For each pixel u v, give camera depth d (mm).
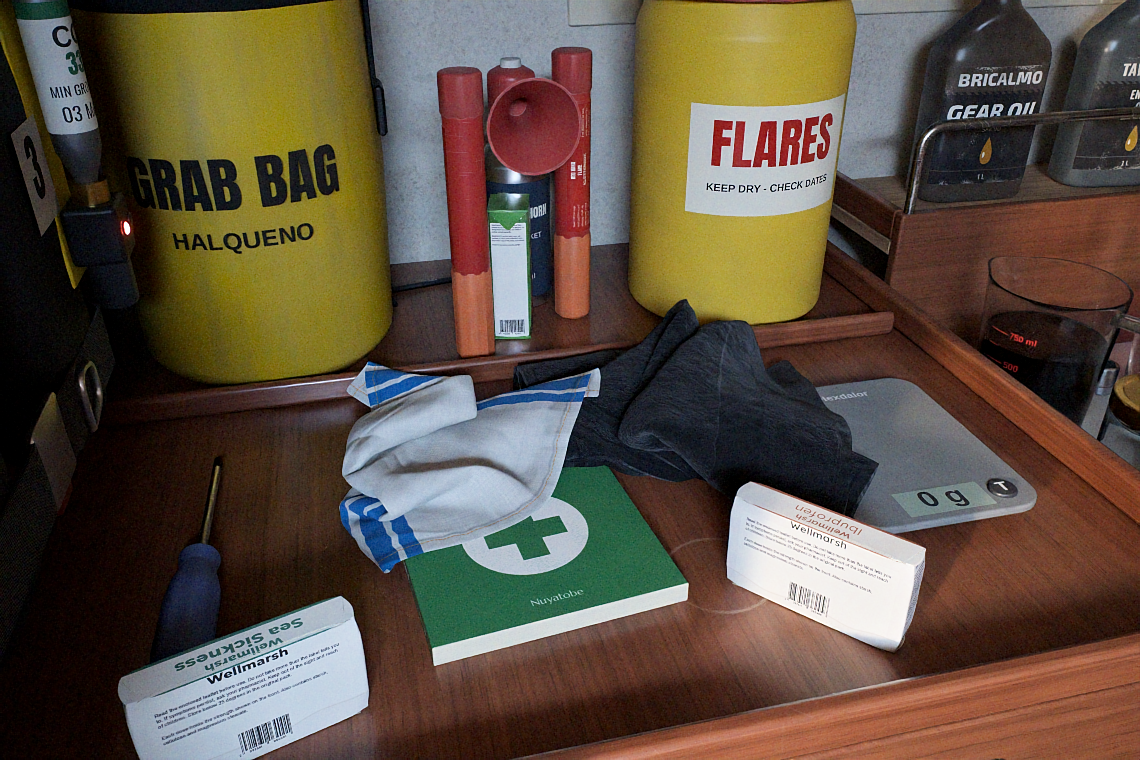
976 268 912
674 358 643
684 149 765
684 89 743
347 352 756
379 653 498
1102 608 527
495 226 768
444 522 573
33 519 439
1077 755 517
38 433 464
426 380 691
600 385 656
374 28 887
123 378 762
